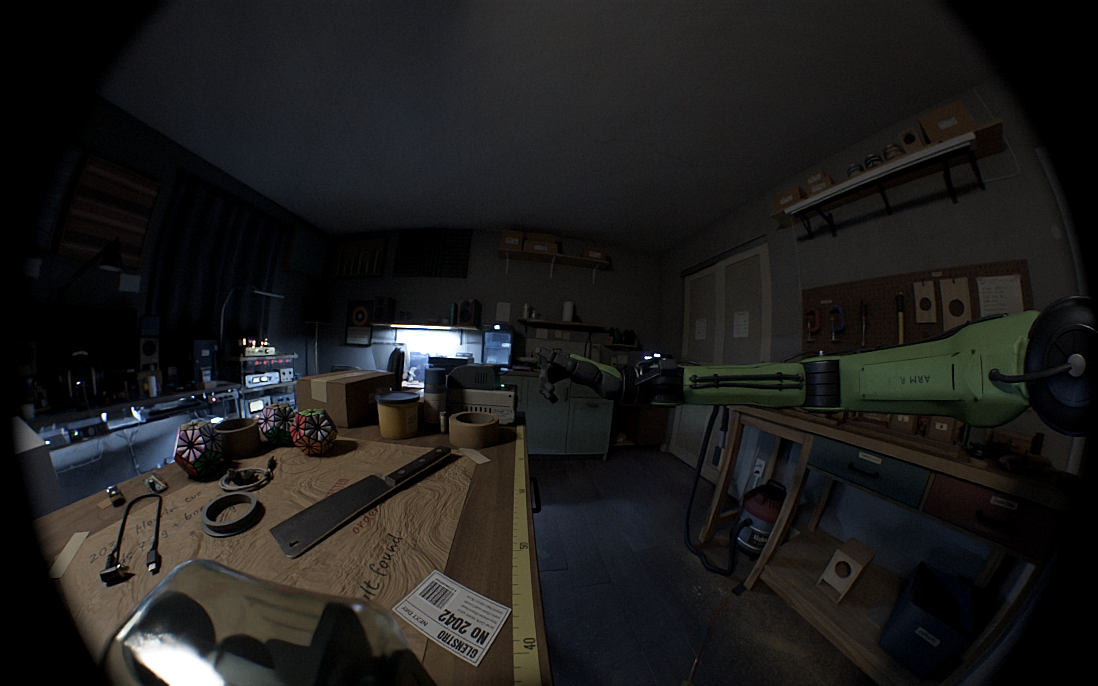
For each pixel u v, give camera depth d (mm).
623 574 865
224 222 612
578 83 674
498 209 1922
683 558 922
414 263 2222
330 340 2147
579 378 401
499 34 404
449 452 350
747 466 1340
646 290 2655
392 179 1323
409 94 640
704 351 1987
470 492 273
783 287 1104
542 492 1587
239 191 645
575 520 1289
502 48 477
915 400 77
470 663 75
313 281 1888
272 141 507
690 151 987
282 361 1245
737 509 1062
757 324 1364
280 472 192
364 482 232
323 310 1899
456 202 1772
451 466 332
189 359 502
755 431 1324
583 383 405
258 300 1154
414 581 129
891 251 379
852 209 525
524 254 2259
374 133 834
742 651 352
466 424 408
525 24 364
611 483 1753
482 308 2404
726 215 1520
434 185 1493
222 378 813
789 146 635
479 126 958
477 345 2429
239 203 679
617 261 2574
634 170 1282
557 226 2217
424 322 2322
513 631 104
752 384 287
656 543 1062
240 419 206
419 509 220
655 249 2470
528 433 2019
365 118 700
